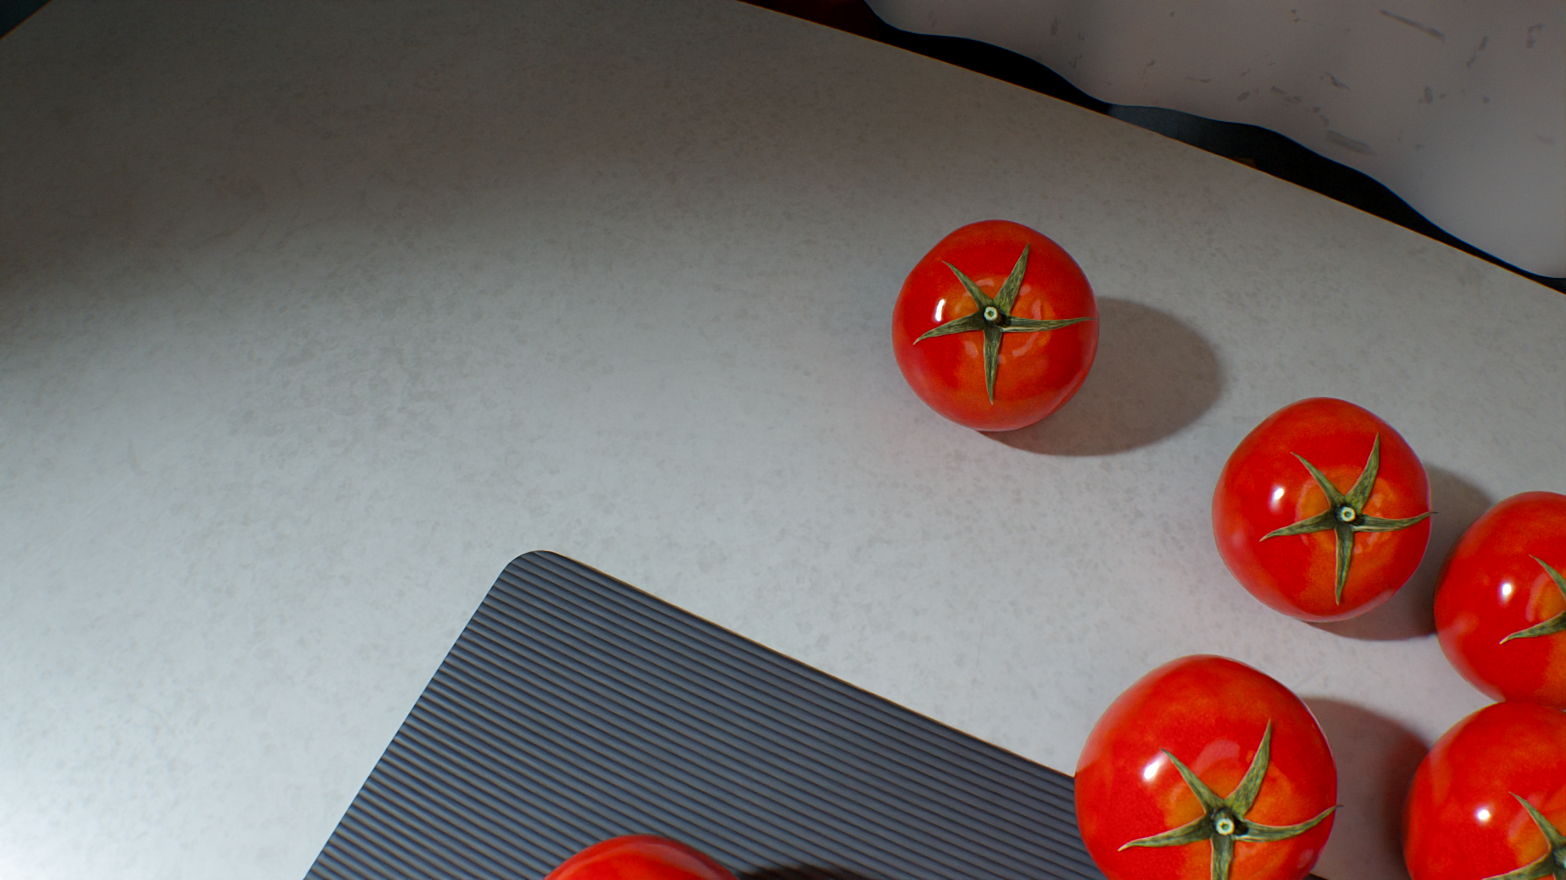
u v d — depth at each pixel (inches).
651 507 14.00
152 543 13.37
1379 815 11.82
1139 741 10.01
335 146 17.82
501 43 19.51
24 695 12.04
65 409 14.54
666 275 16.27
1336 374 15.65
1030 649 13.03
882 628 13.14
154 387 14.82
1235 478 12.51
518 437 14.54
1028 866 11.36
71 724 11.88
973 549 13.80
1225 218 17.47
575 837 11.40
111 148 17.81
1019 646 13.05
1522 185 16.15
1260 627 13.24
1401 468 11.69
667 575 13.45
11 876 10.77
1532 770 9.67
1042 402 13.40
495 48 19.42
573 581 13.18
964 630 13.15
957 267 13.33
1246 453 12.54
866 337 15.71
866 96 18.84
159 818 11.33
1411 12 15.71
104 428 14.37
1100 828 10.10
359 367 15.13
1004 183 17.69
